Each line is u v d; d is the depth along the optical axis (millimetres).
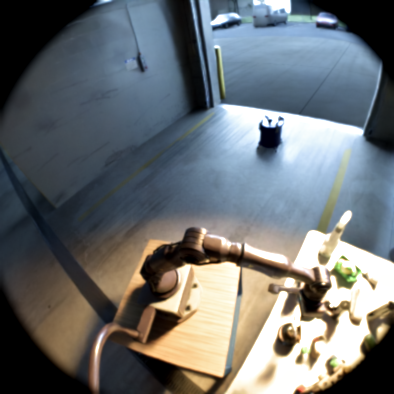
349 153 2493
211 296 872
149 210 2338
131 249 1996
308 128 3045
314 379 592
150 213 2302
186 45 3436
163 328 806
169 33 3054
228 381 1153
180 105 3906
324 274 413
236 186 2389
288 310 783
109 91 2683
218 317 807
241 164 2665
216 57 3758
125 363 1297
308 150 2658
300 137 2900
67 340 1437
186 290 785
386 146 2485
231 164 2699
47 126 2206
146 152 3275
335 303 763
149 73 3083
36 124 2093
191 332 781
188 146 3195
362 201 1944
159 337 782
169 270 549
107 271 1858
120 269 1855
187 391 1140
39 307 1662
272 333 735
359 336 654
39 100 2018
